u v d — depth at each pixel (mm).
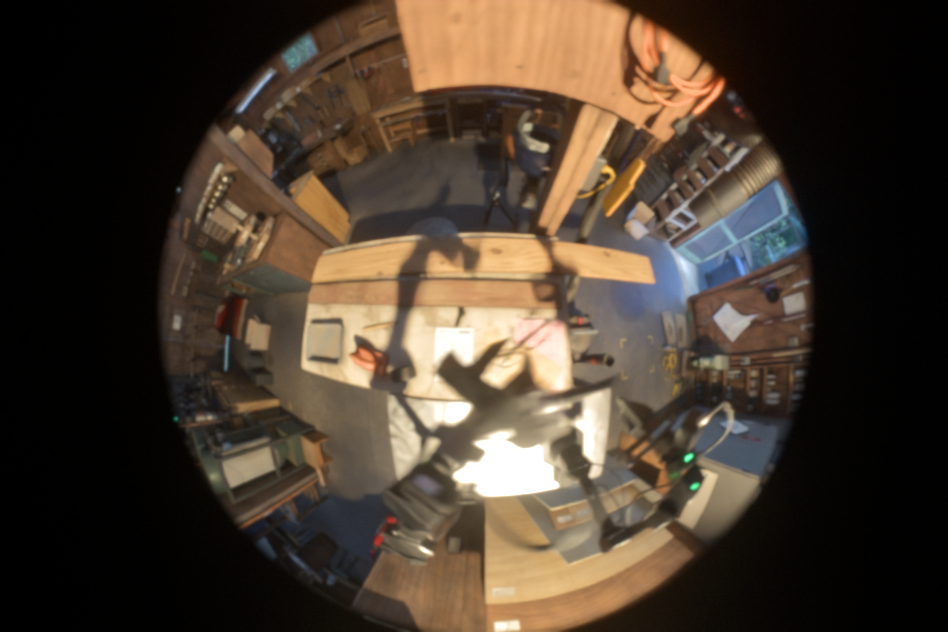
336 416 1167
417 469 105
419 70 110
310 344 508
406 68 868
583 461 393
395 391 493
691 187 854
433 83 141
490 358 189
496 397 107
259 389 1000
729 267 1052
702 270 1659
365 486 974
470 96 1159
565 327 548
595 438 529
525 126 424
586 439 530
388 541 102
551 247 600
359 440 1124
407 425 548
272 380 1160
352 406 1210
